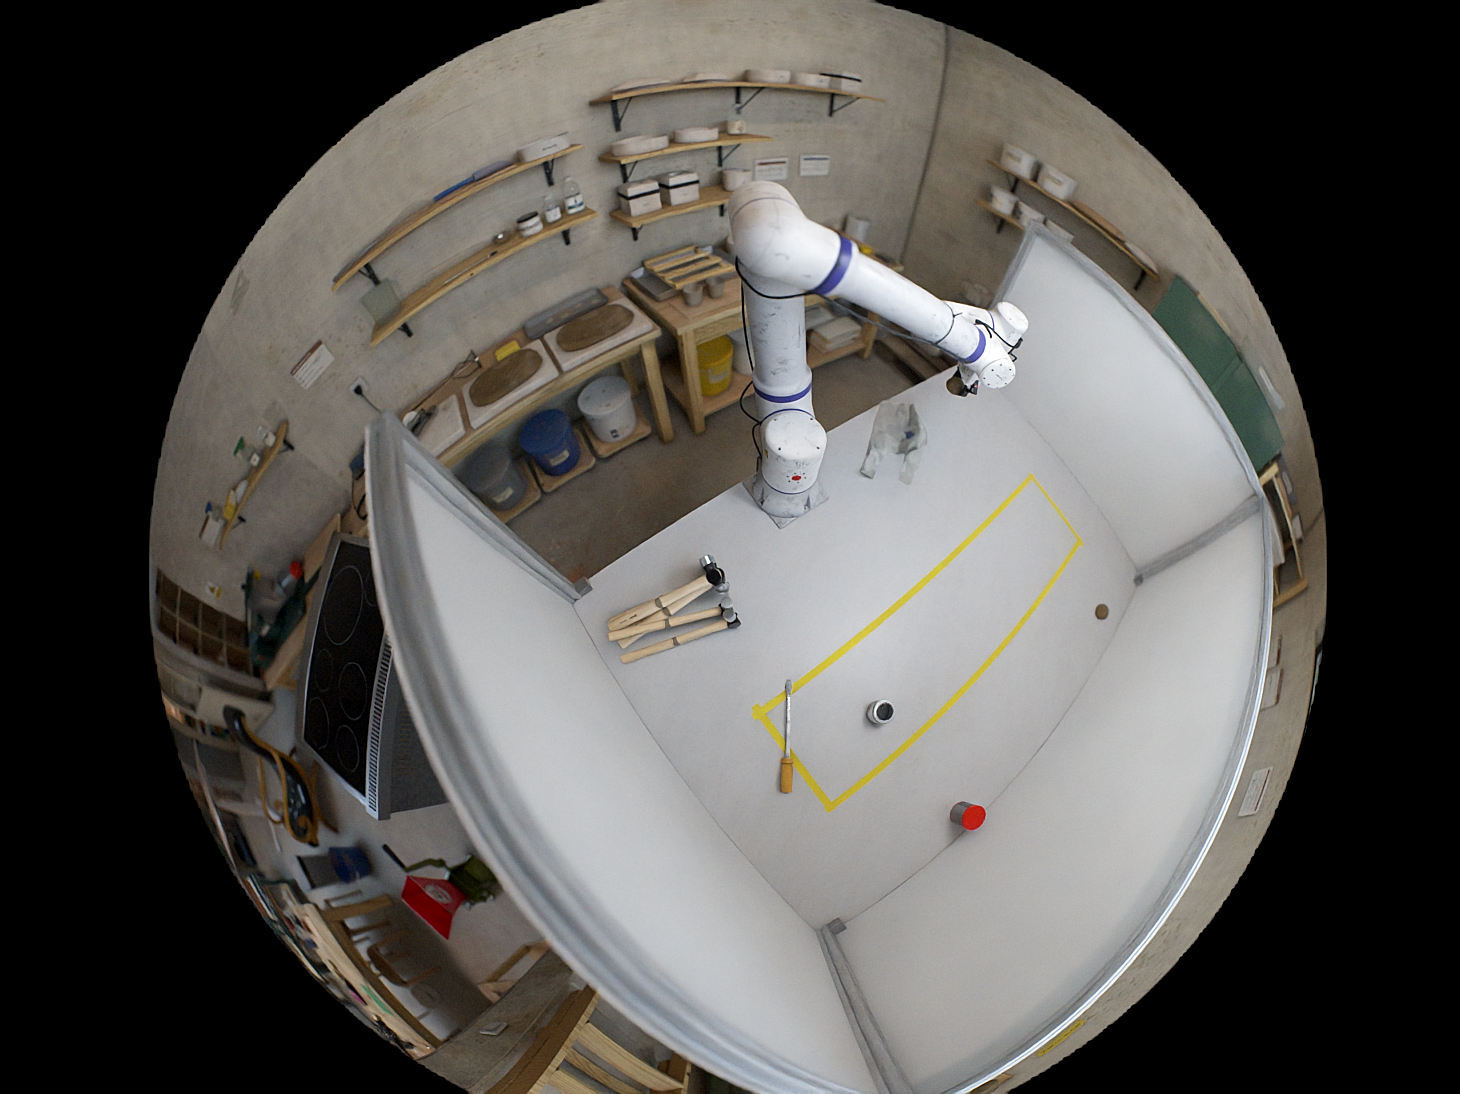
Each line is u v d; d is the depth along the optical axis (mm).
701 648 1116
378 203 483
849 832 938
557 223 1028
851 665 1095
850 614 1142
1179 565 882
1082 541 1217
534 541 2021
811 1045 251
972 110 782
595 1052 382
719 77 600
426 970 1012
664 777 856
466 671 381
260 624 1056
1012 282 994
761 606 1153
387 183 430
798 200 1587
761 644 1118
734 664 1101
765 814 964
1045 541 1215
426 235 788
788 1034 260
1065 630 1106
